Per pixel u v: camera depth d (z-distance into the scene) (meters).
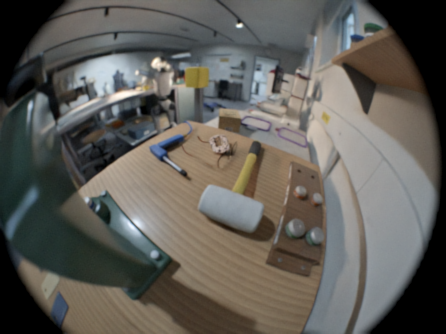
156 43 3.016
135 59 2.851
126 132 1.612
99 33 0.847
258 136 0.626
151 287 0.119
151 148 0.346
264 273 0.149
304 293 0.108
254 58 3.658
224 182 0.296
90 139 1.001
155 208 0.230
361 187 0.148
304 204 0.218
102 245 0.053
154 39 2.546
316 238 0.145
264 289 0.128
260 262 0.164
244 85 4.587
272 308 0.100
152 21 1.294
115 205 0.197
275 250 0.168
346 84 0.292
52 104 2.165
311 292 0.105
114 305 0.073
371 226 0.086
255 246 0.186
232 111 0.665
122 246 0.090
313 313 0.091
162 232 0.195
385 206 0.069
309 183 0.265
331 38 0.480
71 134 1.924
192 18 1.483
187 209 0.236
